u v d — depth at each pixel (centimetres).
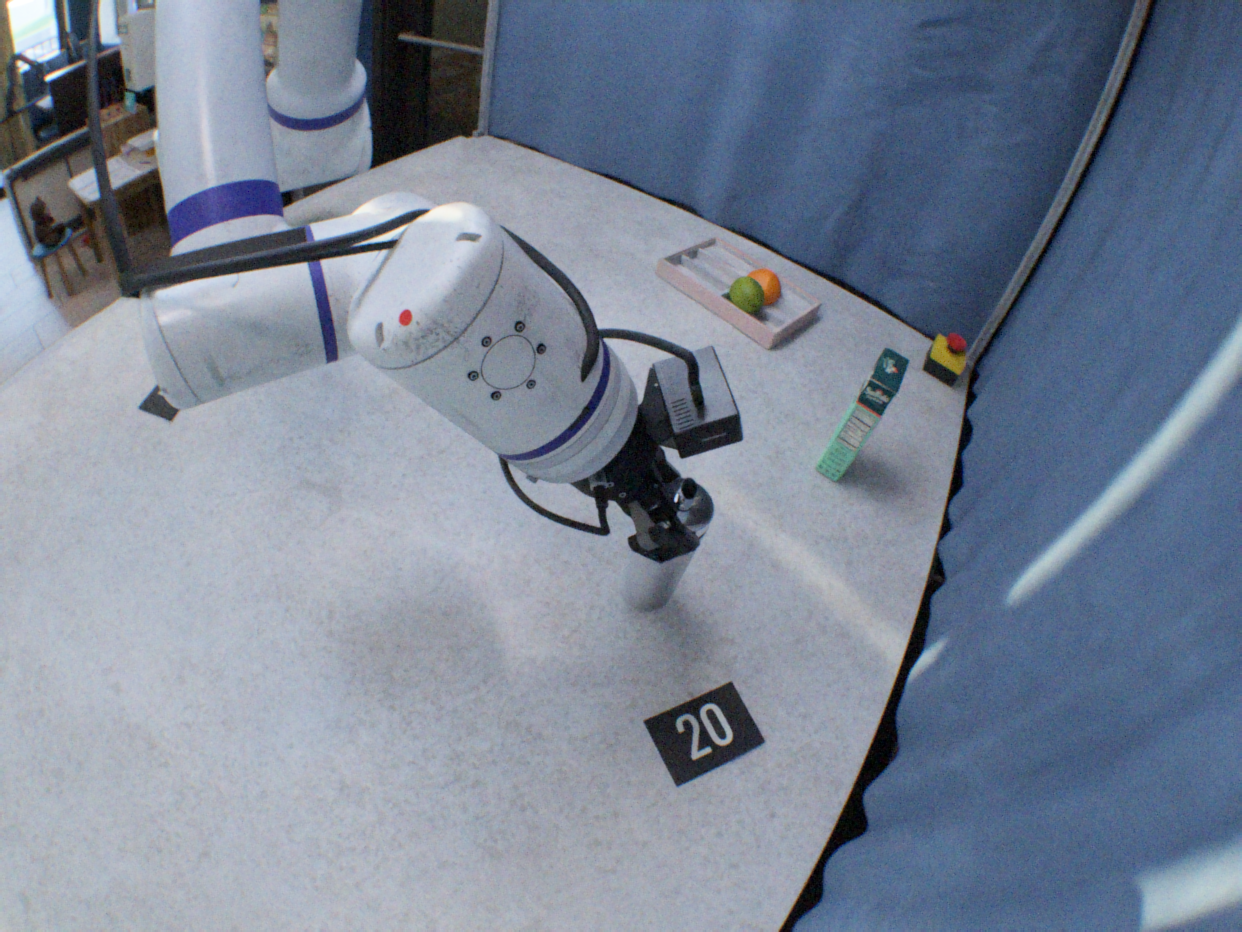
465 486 69.6
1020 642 40.5
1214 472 23.0
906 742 53.2
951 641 54.5
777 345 97.2
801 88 96.6
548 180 126.6
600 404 35.2
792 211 113.3
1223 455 22.4
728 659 59.8
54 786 35.3
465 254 26.7
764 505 74.2
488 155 132.8
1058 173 75.1
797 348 97.6
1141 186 46.2
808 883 71.5
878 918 31.2
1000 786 32.1
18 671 41.4
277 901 36.3
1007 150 79.0
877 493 78.5
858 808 75.9
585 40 112.4
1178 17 34.3
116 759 40.1
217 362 32.3
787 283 105.6
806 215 111.5
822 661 60.7
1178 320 32.5
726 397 39.3
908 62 80.6
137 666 47.1
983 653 45.6
